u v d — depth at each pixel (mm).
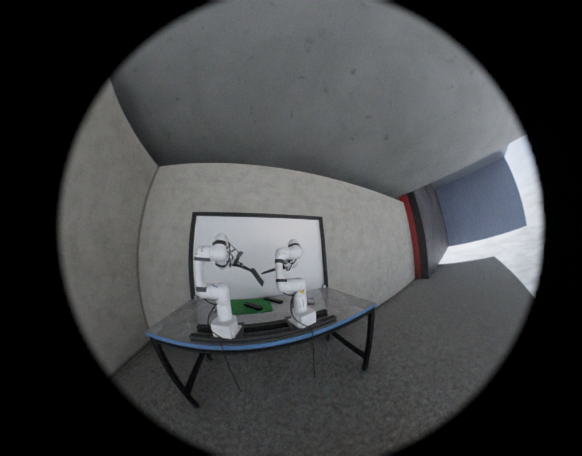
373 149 1576
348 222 1981
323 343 1179
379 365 595
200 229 1062
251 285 1146
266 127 1206
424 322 897
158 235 902
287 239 1409
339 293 1138
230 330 412
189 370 384
